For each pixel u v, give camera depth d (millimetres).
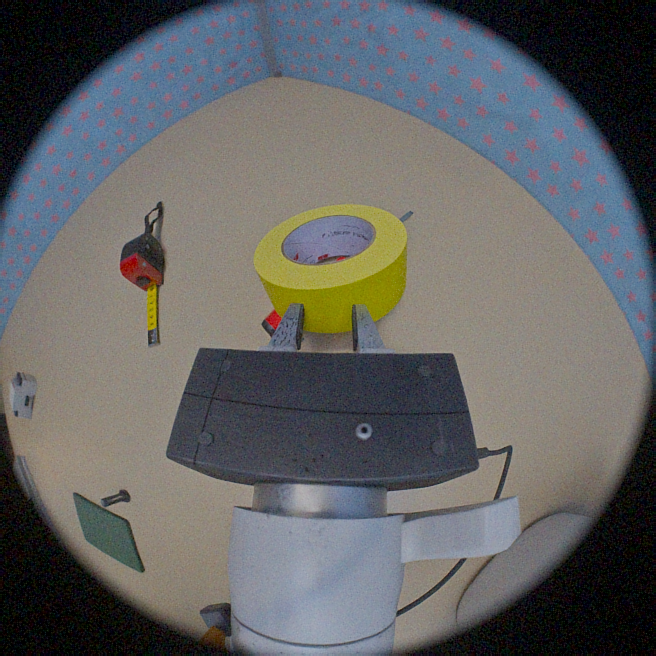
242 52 366
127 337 268
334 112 381
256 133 372
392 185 307
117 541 173
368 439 86
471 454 77
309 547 54
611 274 222
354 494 74
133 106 314
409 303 256
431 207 293
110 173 409
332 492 73
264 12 259
